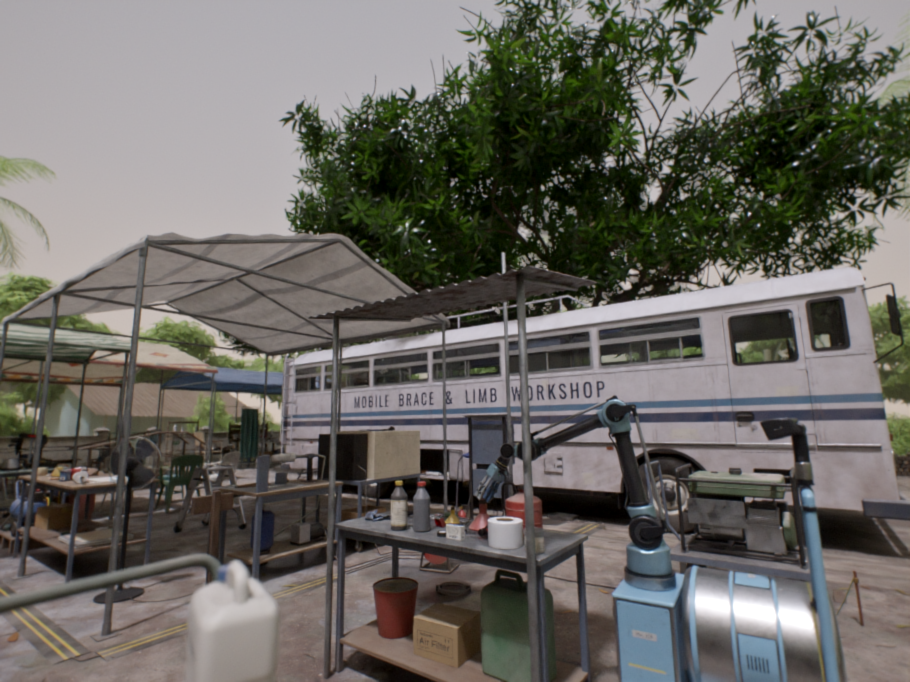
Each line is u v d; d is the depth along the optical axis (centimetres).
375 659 259.6
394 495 241.9
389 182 1009.7
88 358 806.9
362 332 694.1
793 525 328.2
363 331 688.3
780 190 833.8
